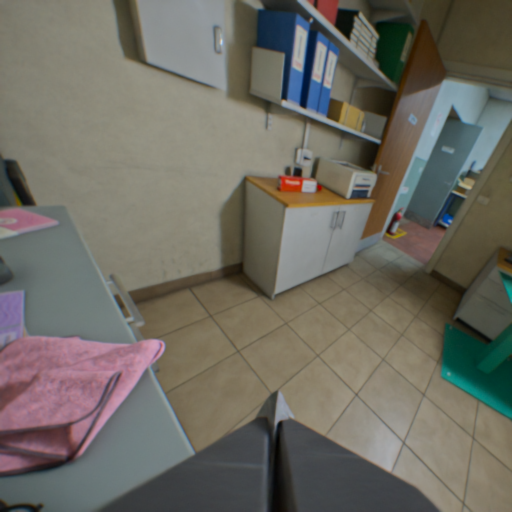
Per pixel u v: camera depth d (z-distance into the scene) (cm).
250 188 135.9
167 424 23.9
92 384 22.5
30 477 18.5
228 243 152.1
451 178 417.4
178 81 92.0
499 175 212.8
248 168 134.9
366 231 257.8
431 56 175.6
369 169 240.3
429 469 103.0
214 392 101.0
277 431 7.1
